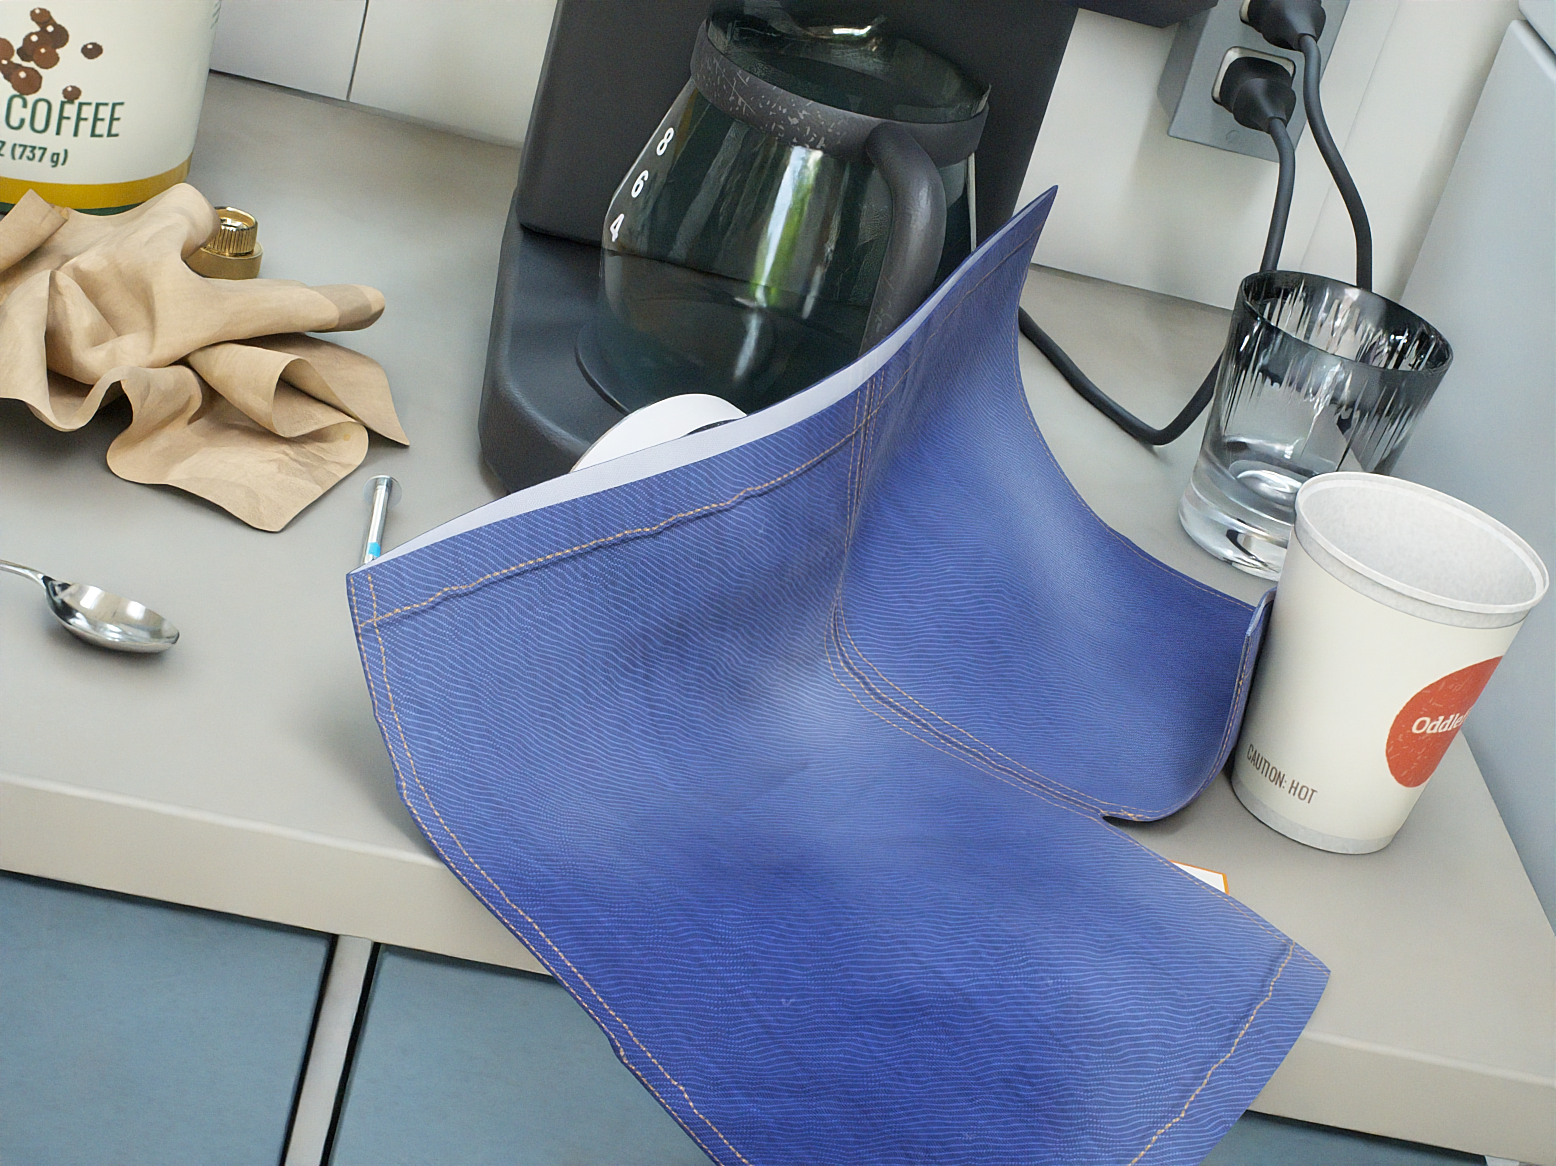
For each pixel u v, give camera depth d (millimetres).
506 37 1365
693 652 928
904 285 979
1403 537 1020
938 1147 878
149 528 984
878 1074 873
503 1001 915
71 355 1025
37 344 995
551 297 1139
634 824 898
